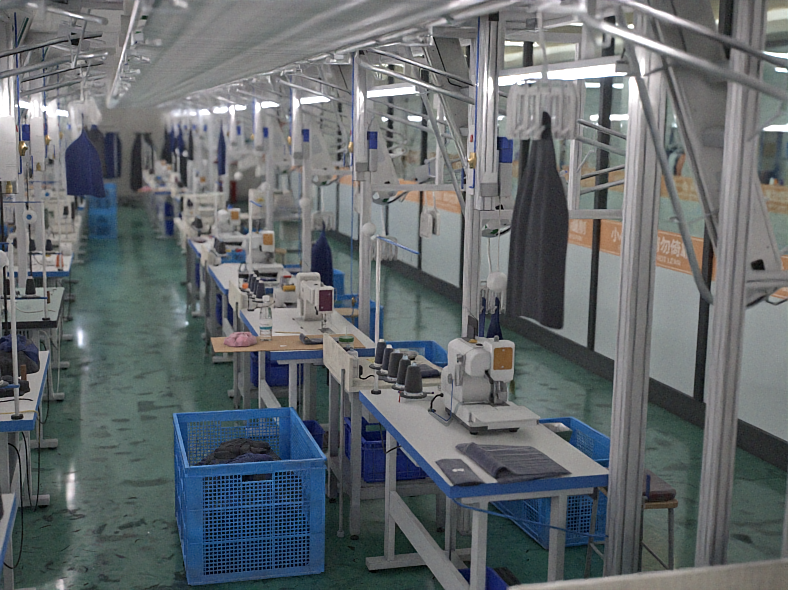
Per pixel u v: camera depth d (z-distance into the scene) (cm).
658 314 714.8
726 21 625.5
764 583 233.6
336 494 517.1
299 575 433.4
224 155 1033.5
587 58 316.1
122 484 537.8
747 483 558.5
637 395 323.5
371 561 436.7
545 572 441.2
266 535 426.1
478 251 464.1
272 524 425.4
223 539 426.1
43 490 526.8
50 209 1005.2
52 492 524.3
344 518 497.3
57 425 639.4
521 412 372.4
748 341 614.9
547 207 271.1
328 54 420.8
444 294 1159.7
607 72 301.0
